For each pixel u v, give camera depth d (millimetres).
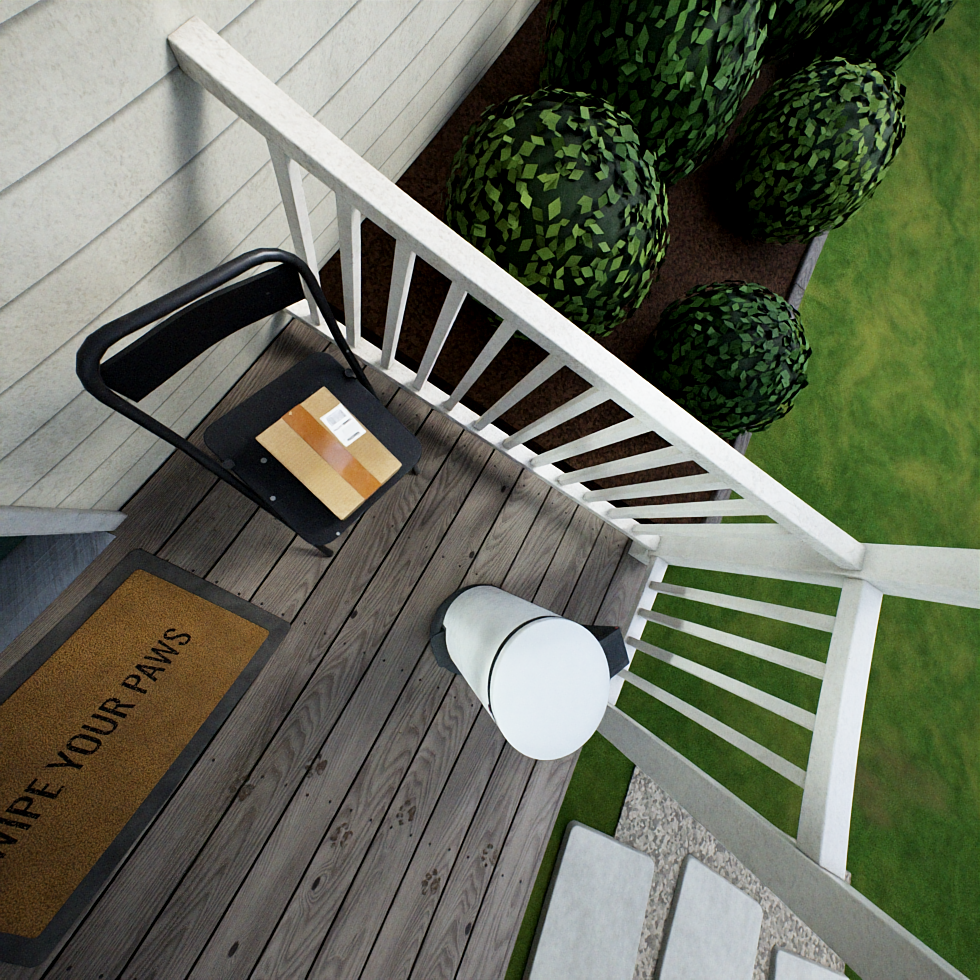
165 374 717
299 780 1226
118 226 693
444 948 1300
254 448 907
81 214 638
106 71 576
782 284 2205
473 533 1514
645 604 1542
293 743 1233
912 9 2032
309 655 1277
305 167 682
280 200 999
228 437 893
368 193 679
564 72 1394
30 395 739
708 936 1598
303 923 1193
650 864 1562
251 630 1227
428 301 1495
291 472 836
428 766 1348
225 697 1191
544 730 887
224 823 1160
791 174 1759
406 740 1336
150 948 1094
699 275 2003
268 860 1183
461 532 1500
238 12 685
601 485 1632
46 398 767
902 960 669
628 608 1692
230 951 1139
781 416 1548
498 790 1412
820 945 1779
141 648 1141
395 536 1417
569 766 1509
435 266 736
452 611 1369
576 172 1056
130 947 1083
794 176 1757
